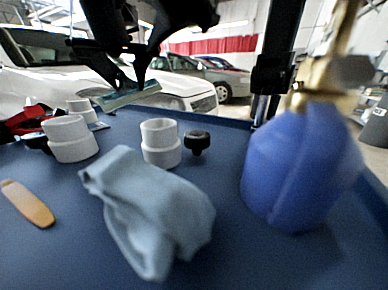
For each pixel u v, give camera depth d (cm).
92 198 15.3
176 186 11.6
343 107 8.4
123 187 11.3
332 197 9.7
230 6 1118.6
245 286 9.0
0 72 123.0
